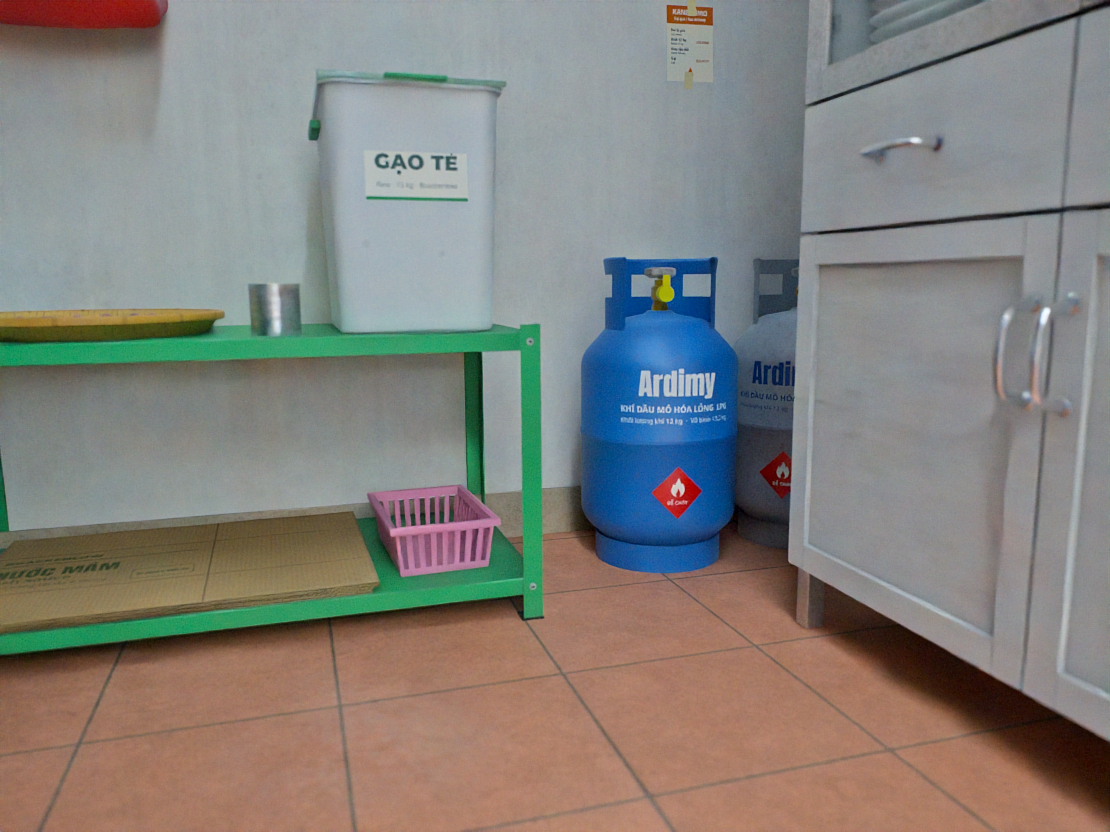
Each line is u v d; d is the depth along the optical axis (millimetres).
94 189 1498
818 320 1233
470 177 1280
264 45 1542
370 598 1292
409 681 1162
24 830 851
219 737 1022
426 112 1245
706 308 1661
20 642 1159
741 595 1471
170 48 1499
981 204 923
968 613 984
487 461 1782
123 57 1481
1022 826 845
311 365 1650
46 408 1528
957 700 1099
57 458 1545
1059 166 828
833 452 1216
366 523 1676
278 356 1201
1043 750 981
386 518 1399
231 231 1572
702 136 1813
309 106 1579
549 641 1288
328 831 845
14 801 898
